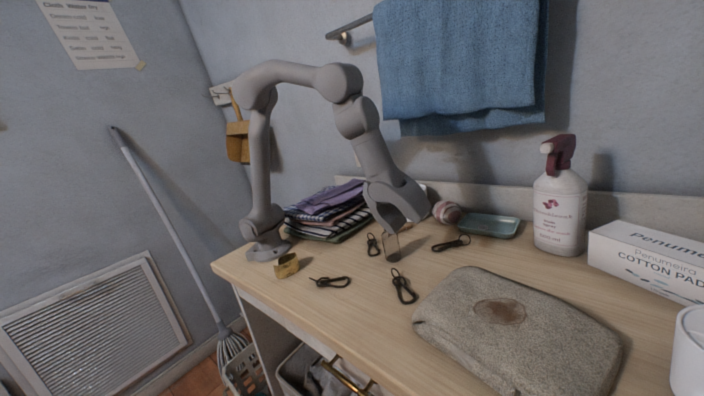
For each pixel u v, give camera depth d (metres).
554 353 0.375
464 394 0.387
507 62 0.576
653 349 0.408
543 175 0.584
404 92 0.746
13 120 1.193
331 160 1.225
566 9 0.593
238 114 1.389
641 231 0.524
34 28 1.215
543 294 0.461
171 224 1.448
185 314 1.658
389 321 0.515
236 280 0.757
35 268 1.263
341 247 0.793
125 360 1.487
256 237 0.769
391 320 0.516
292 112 1.276
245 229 0.765
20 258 1.234
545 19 0.552
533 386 0.347
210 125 1.655
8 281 1.221
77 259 1.340
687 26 0.515
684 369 0.329
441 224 0.809
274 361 1.039
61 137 1.276
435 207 0.809
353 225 0.869
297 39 1.088
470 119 0.698
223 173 1.723
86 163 1.330
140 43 1.429
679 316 0.341
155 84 1.474
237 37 1.326
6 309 1.222
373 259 0.706
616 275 0.530
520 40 0.550
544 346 0.381
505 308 0.443
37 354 1.289
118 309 1.443
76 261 1.339
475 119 0.696
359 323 0.524
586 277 0.539
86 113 1.320
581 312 0.432
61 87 1.268
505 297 0.462
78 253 1.340
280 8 1.087
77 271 1.345
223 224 1.749
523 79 0.569
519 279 0.558
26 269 1.247
